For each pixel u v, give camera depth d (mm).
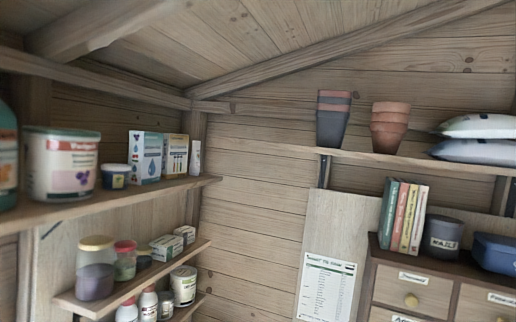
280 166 1210
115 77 930
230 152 1281
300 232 1201
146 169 866
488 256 773
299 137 1175
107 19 592
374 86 1069
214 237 1338
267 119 1214
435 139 1016
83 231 799
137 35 768
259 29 880
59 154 578
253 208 1263
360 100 1089
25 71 625
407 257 809
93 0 603
